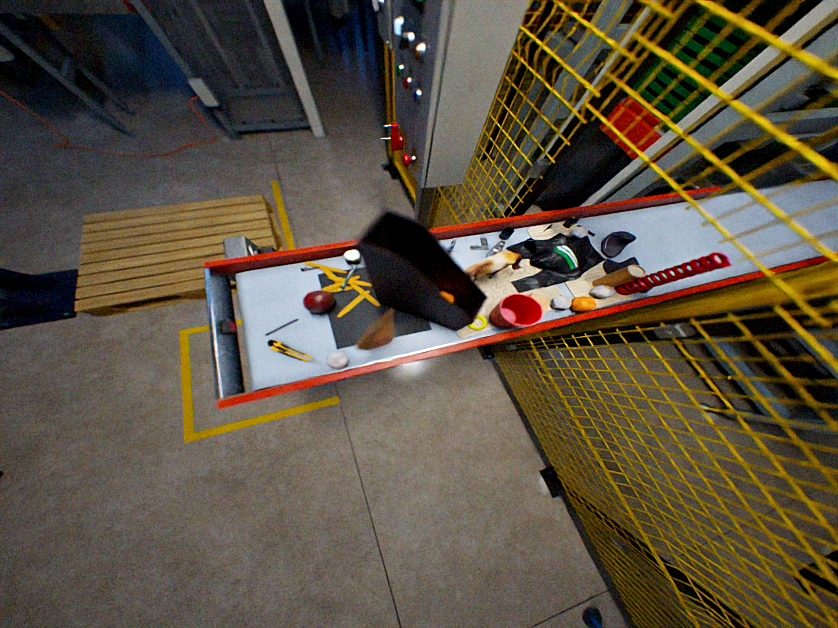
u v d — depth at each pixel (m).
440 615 1.008
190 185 1.809
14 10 1.278
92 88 2.157
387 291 0.436
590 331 0.643
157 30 1.376
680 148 0.756
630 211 0.773
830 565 1.182
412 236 0.329
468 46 0.394
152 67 2.353
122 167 1.825
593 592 1.076
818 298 0.294
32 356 1.268
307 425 1.245
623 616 1.053
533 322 0.484
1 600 0.927
